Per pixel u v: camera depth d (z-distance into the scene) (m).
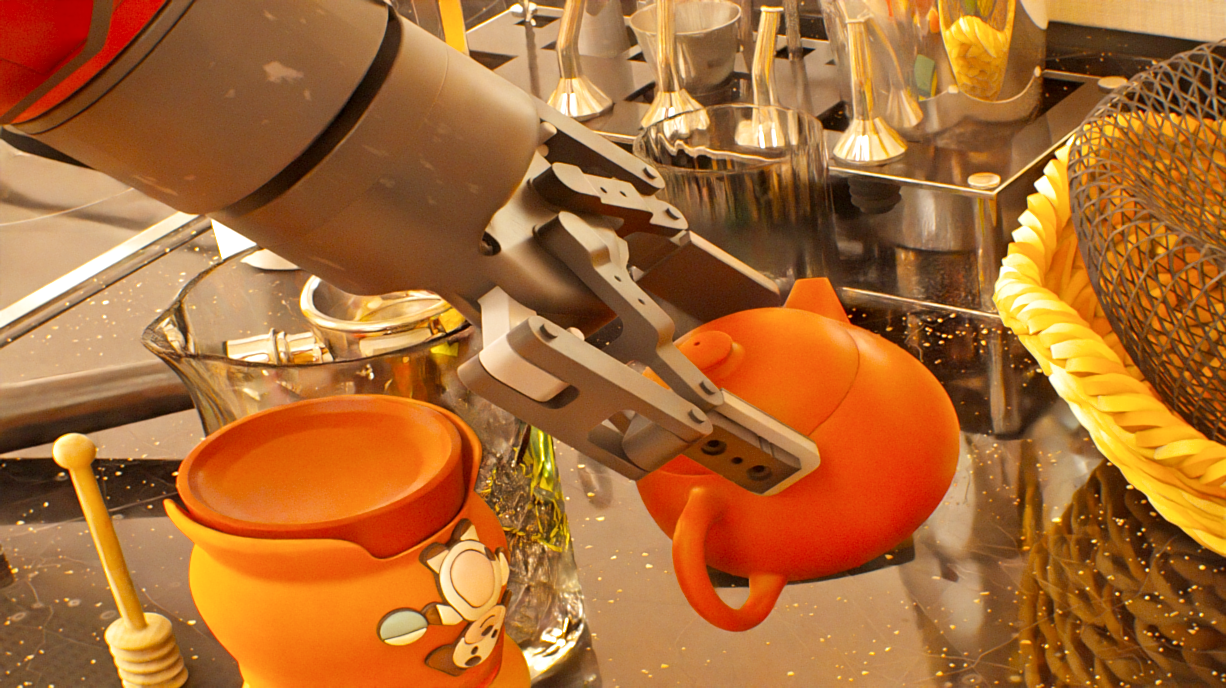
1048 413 0.906
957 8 0.940
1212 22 1.008
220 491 0.663
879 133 0.965
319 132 0.607
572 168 0.687
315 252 0.637
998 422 0.904
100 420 0.941
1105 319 0.883
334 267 0.642
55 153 0.634
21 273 1.101
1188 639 0.775
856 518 0.702
